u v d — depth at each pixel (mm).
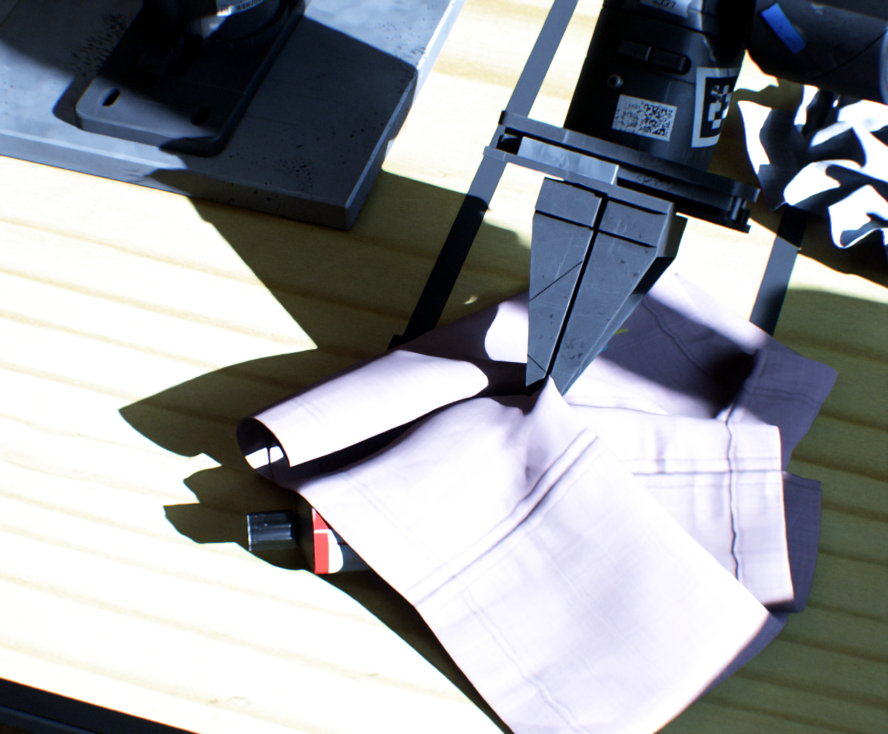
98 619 839
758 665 827
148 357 935
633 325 946
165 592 849
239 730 805
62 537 867
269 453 886
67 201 1003
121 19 1068
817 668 827
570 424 835
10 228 990
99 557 860
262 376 928
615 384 922
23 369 930
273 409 854
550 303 850
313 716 810
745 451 852
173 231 990
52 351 937
